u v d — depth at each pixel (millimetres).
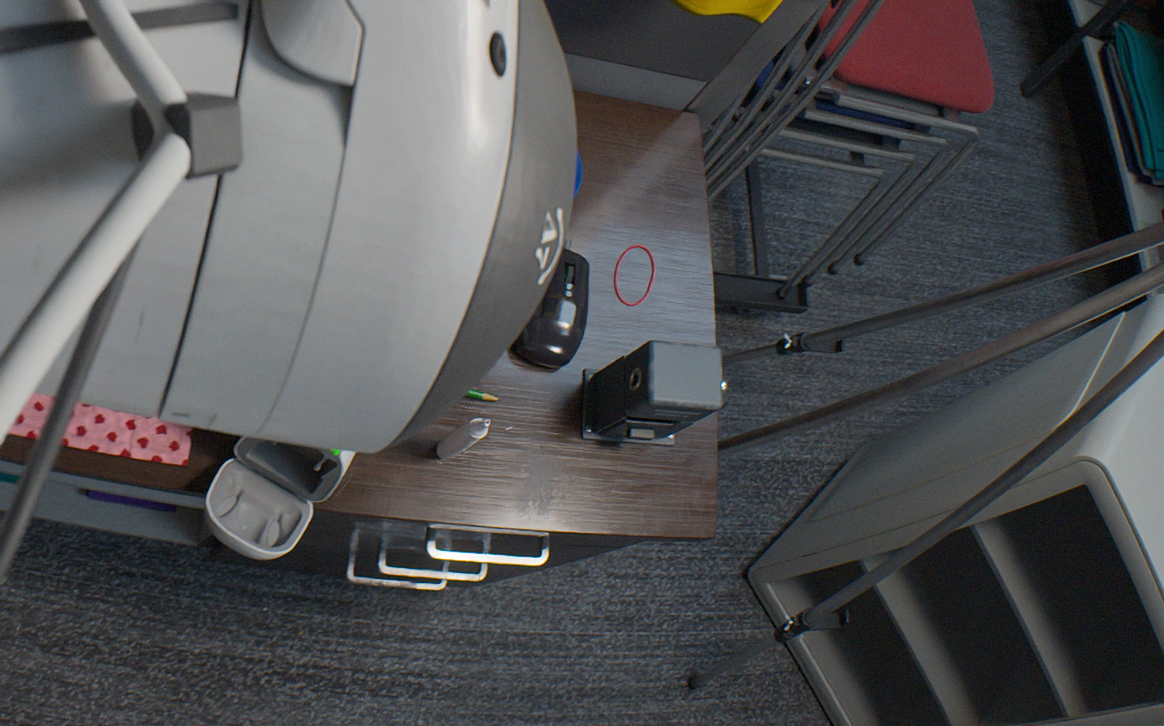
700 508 849
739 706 1366
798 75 1219
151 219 169
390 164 168
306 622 1498
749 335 1755
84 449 888
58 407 137
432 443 894
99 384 185
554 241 182
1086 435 813
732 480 1601
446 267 166
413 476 877
